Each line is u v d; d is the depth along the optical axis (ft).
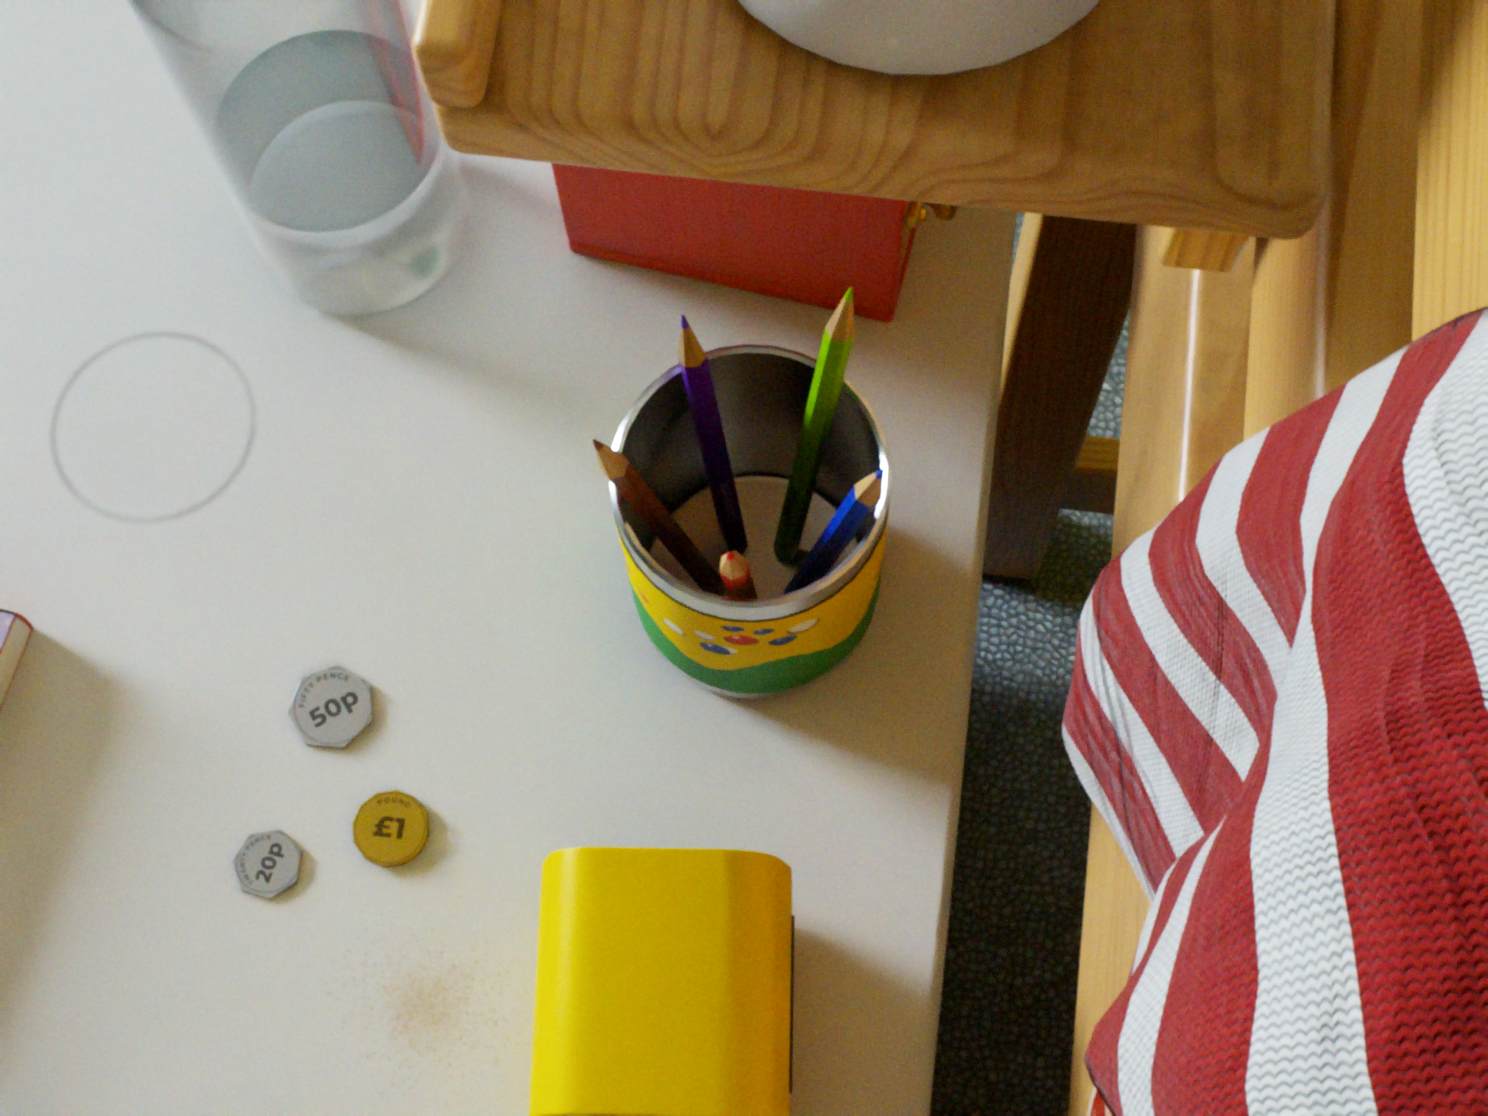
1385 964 0.631
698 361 1.829
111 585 2.172
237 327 2.262
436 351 2.250
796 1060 2.011
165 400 2.236
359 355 2.250
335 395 2.235
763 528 2.167
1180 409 1.592
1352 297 1.139
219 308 2.269
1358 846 0.650
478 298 2.269
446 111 1.129
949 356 2.239
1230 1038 0.659
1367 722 0.661
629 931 1.698
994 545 4.446
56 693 2.136
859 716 2.116
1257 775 0.733
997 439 3.894
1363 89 1.179
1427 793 0.635
